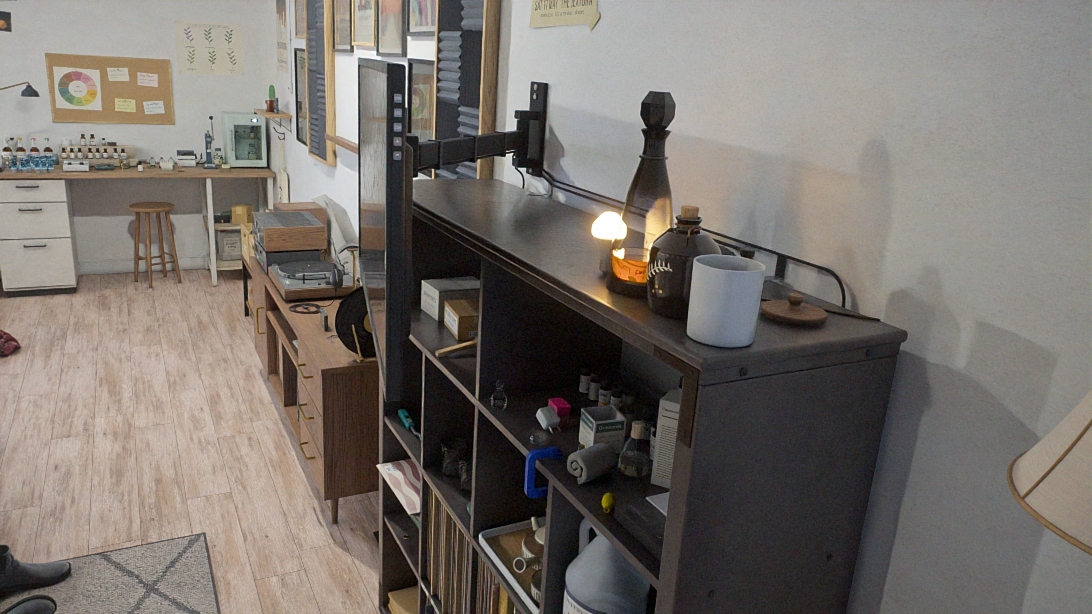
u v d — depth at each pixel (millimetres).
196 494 3415
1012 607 1137
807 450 1206
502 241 1645
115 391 4353
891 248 1269
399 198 1288
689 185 1711
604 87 1977
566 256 1552
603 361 1937
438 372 2152
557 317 1839
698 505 1131
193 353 4954
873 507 1342
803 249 1435
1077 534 733
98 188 6306
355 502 3433
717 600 1210
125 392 4349
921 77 1198
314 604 2786
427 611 2271
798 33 1405
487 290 1735
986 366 1142
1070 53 1008
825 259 1392
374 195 1608
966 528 1191
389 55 3428
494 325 1768
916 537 1271
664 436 1456
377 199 1526
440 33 2820
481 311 1746
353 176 4212
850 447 1252
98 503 3302
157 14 6152
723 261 1146
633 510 1337
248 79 6576
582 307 1335
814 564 1297
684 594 1172
